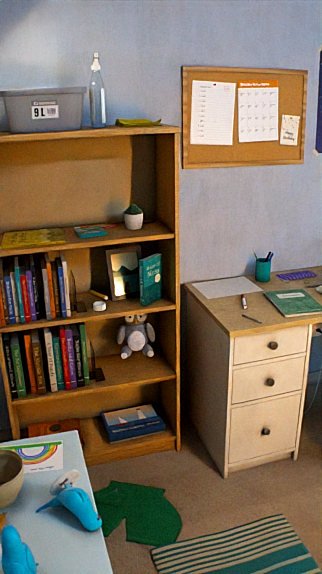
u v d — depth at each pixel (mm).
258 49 2258
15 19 1918
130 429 2448
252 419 2238
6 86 1998
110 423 2495
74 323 2282
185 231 2460
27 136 1792
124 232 2144
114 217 2305
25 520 1280
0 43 1933
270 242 2624
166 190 2160
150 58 2133
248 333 2045
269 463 2398
